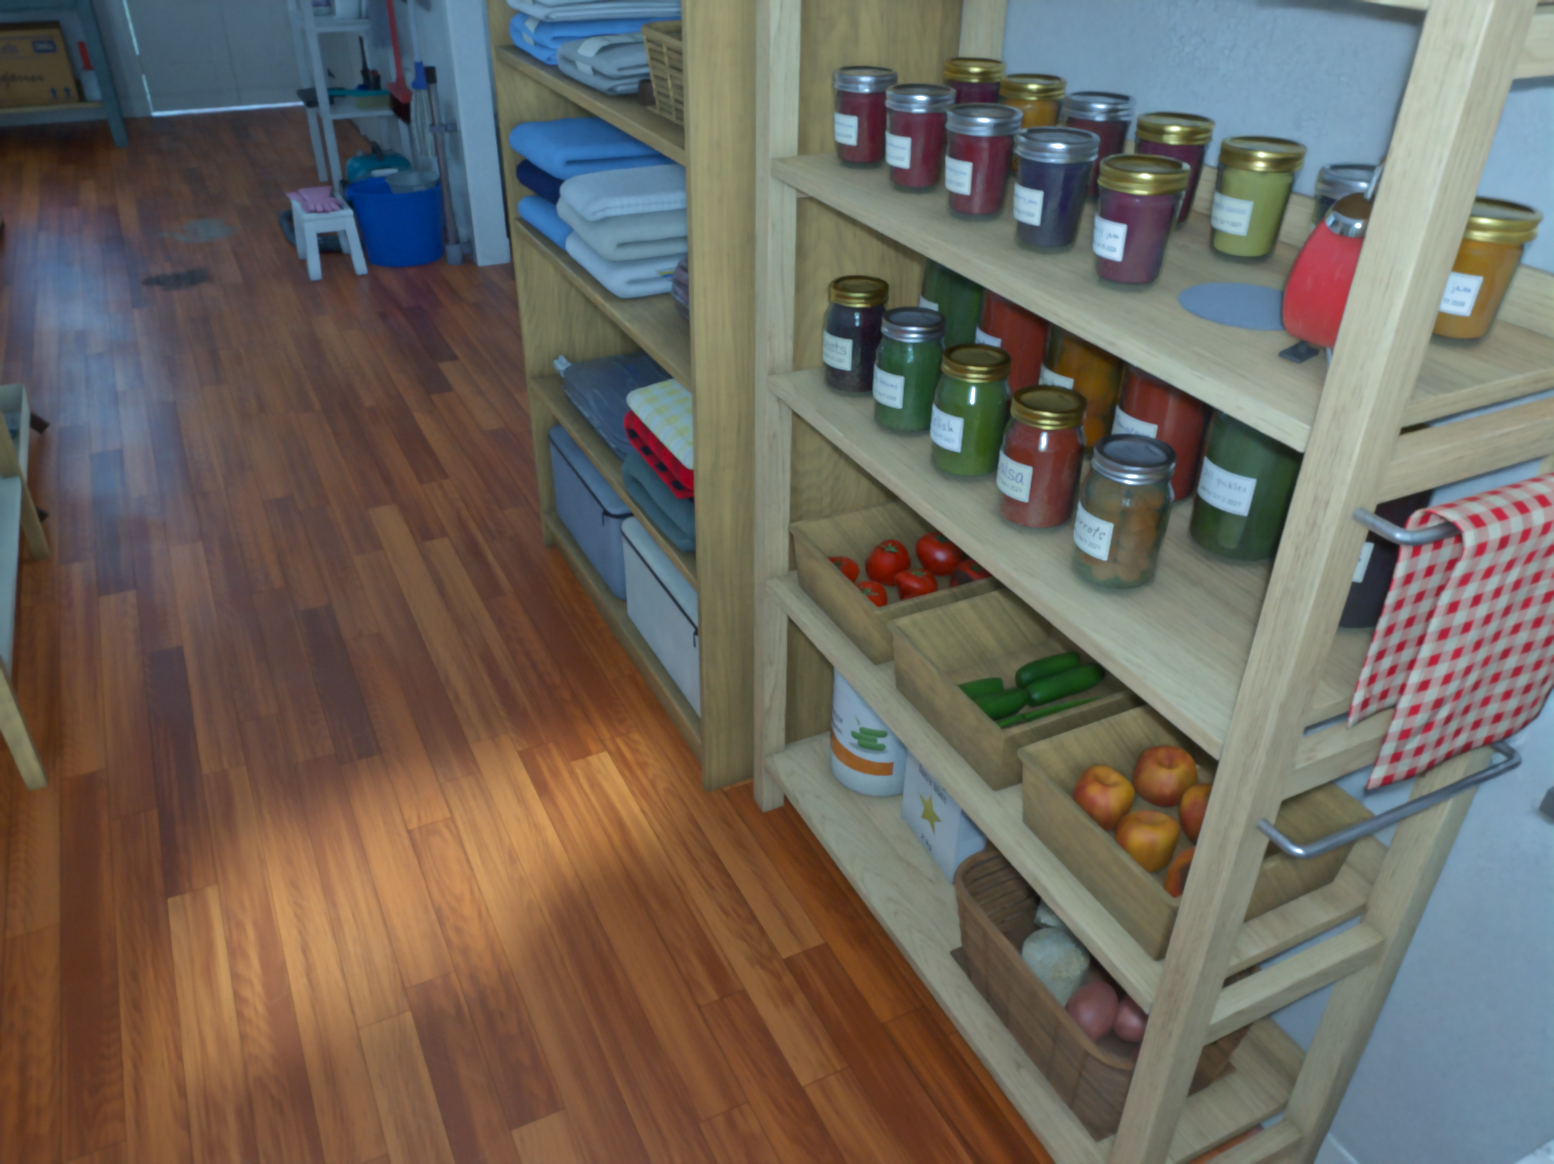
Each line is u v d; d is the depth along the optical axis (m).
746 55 1.418
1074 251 1.119
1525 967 1.119
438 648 2.331
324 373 3.455
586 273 2.006
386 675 2.256
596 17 1.951
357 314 3.863
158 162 5.456
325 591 2.494
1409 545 0.779
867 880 1.680
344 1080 1.536
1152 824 1.236
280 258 4.328
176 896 1.790
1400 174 0.698
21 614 2.403
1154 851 1.212
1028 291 1.031
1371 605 1.073
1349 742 0.978
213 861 1.850
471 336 3.719
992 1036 1.467
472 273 4.225
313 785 1.998
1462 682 0.866
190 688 2.212
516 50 2.067
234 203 4.916
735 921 1.768
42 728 2.109
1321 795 1.236
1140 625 1.081
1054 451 1.166
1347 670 1.029
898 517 1.733
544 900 1.796
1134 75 1.298
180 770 2.023
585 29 1.935
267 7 6.296
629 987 1.666
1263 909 1.197
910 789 1.737
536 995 1.652
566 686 2.237
